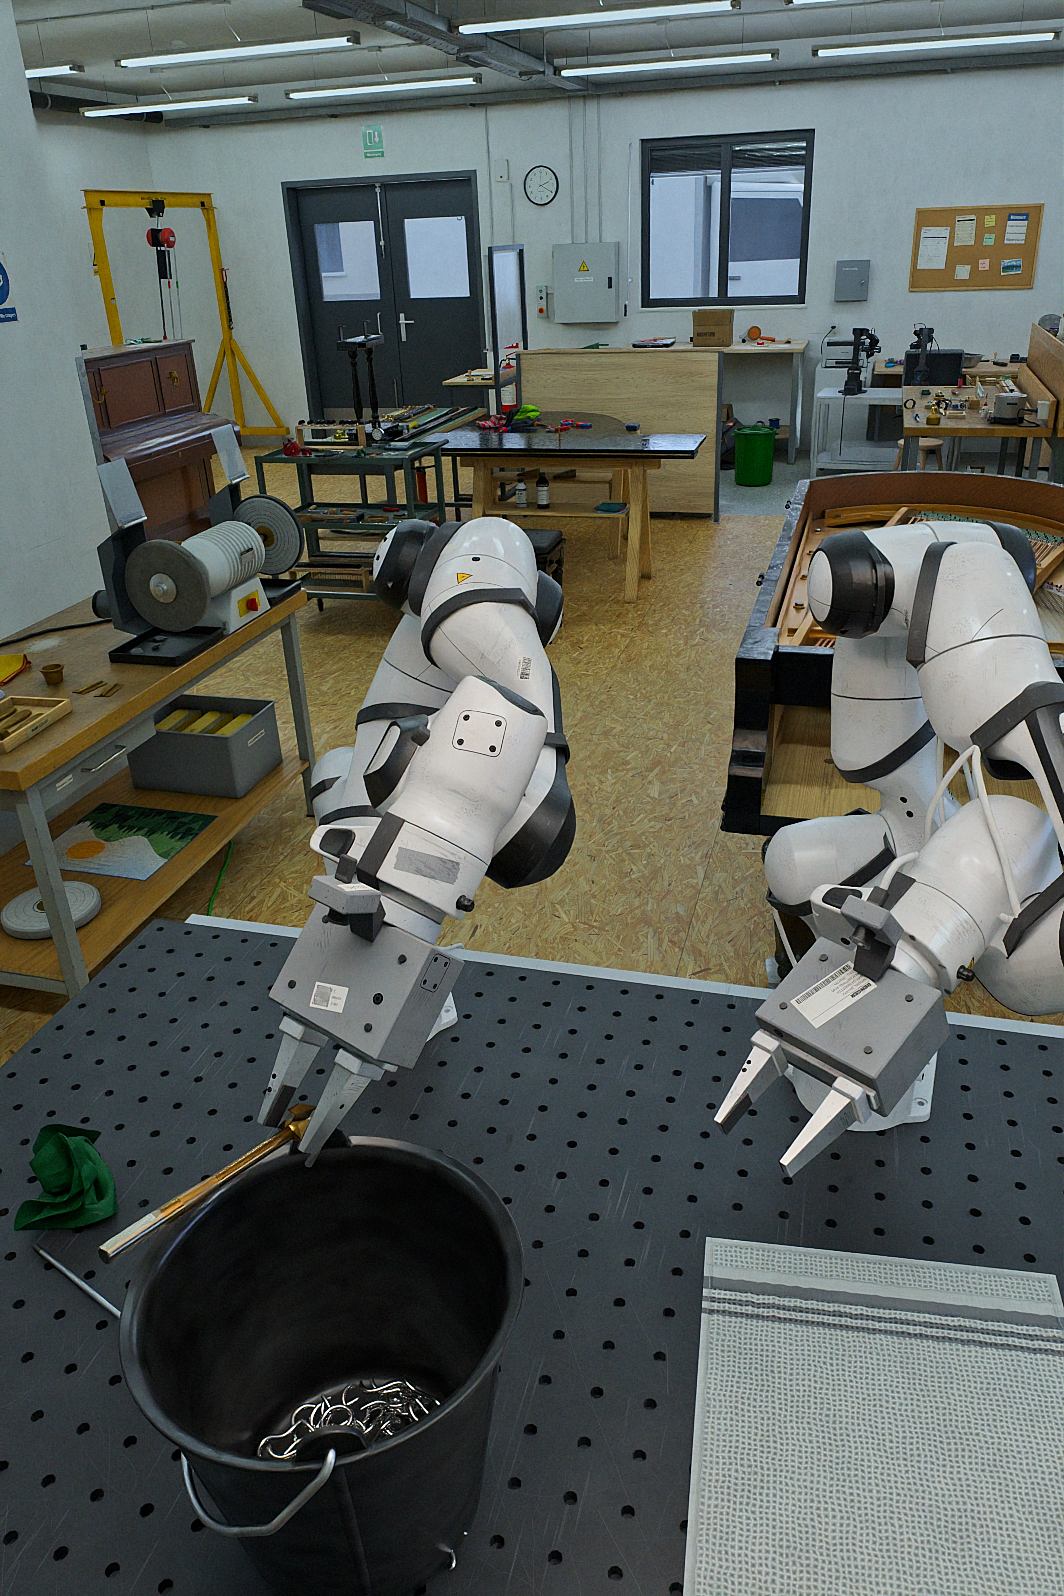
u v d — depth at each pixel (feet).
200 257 34.442
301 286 34.203
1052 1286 3.739
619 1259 3.927
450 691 4.435
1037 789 7.535
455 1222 3.196
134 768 11.959
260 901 11.284
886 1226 4.007
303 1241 3.328
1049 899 2.763
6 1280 3.943
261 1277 3.276
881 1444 3.279
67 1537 3.138
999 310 29.255
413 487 25.085
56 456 11.717
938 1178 4.197
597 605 19.661
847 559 3.455
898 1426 3.327
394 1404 3.340
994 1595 2.901
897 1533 3.052
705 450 24.176
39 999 9.945
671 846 11.951
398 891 2.679
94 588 12.497
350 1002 2.634
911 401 20.999
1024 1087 4.613
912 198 28.679
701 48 28.481
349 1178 3.298
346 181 32.266
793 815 7.343
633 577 19.687
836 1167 4.267
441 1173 3.190
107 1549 3.105
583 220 31.037
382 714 4.370
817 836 4.008
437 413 23.591
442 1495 2.789
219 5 20.360
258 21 22.665
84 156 30.842
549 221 31.286
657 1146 4.404
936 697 3.182
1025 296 28.953
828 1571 2.973
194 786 11.842
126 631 10.040
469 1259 3.179
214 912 11.132
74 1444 3.387
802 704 7.631
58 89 29.636
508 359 32.912
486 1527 3.123
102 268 28.771
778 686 7.621
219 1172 2.519
